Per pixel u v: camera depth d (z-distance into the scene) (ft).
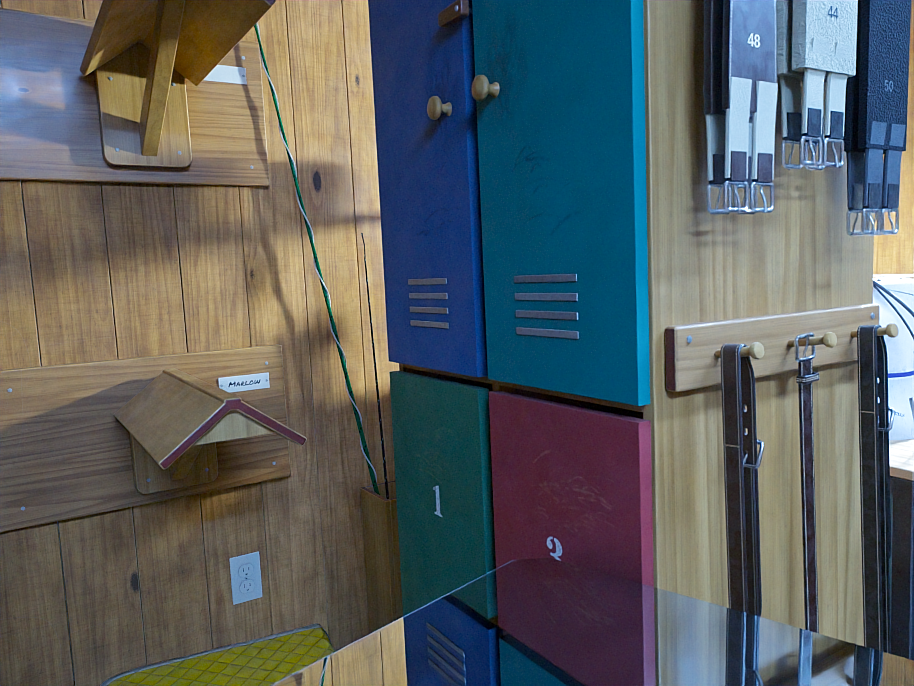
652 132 2.458
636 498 2.573
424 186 3.628
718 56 2.425
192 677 5.020
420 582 4.086
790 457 2.994
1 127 4.612
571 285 2.759
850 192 2.885
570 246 2.742
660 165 2.488
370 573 6.167
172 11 3.986
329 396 5.993
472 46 3.248
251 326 5.612
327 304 5.726
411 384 3.950
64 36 4.761
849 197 2.889
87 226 4.978
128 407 4.857
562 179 2.745
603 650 2.122
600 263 2.614
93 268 5.014
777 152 2.818
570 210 2.723
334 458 6.053
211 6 3.981
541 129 2.821
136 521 5.268
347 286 6.013
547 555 3.051
